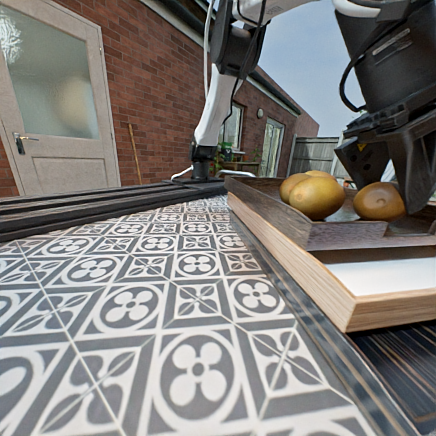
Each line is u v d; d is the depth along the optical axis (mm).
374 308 107
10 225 244
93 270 198
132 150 2281
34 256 216
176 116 2661
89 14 1664
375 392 89
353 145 227
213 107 447
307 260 141
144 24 2036
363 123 191
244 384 106
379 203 187
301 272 148
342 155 235
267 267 202
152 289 175
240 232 295
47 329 131
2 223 237
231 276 201
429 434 73
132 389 101
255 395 101
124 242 262
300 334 139
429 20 139
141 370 110
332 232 147
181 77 2566
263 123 4818
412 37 143
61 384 101
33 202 320
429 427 75
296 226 159
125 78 2021
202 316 149
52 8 1484
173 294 171
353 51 171
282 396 102
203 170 608
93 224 318
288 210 171
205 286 184
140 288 176
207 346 126
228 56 352
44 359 113
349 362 103
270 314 155
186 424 89
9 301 153
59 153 1742
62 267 200
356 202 206
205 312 153
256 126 4567
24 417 88
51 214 275
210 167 3556
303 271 146
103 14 1741
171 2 2088
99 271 197
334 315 116
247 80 3767
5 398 94
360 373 96
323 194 176
